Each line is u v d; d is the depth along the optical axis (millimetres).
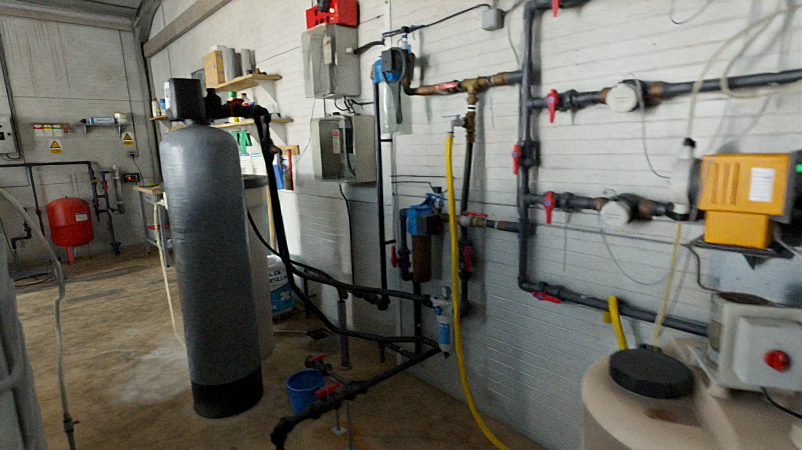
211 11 3808
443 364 2164
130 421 2058
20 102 4901
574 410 1650
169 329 3098
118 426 2025
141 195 5270
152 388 2336
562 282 1607
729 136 1174
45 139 5079
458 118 1689
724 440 839
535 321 1721
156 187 4910
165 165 1862
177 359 2649
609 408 983
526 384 1801
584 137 1466
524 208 1605
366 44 2318
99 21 5251
